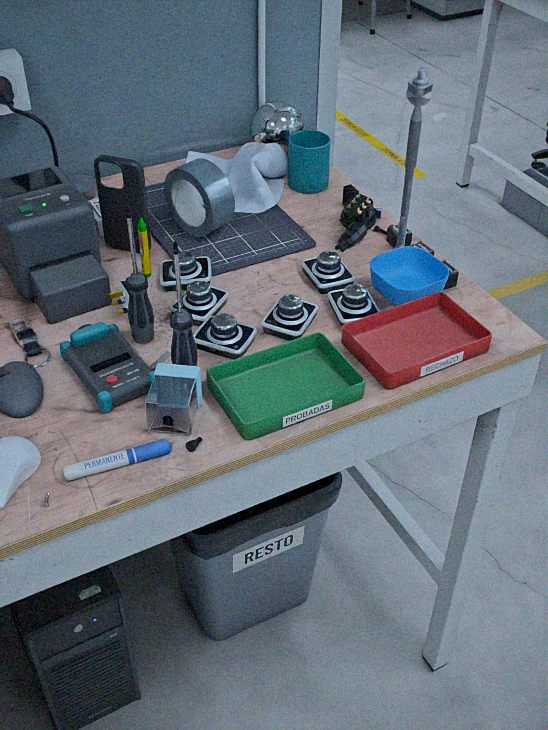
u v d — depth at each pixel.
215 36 1.458
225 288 1.240
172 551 1.917
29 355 1.114
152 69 1.439
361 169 3.317
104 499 0.934
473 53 4.265
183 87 1.486
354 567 1.887
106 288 1.185
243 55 1.504
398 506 1.661
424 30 4.516
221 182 1.282
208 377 1.052
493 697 1.655
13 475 0.926
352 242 1.317
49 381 1.082
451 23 4.601
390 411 1.078
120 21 1.365
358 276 1.266
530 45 4.355
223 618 1.679
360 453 1.102
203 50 1.463
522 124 3.636
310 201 1.435
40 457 0.975
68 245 1.186
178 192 1.337
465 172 3.167
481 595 1.833
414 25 4.574
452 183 3.234
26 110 1.378
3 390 1.038
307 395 1.059
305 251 1.317
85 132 1.449
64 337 1.151
